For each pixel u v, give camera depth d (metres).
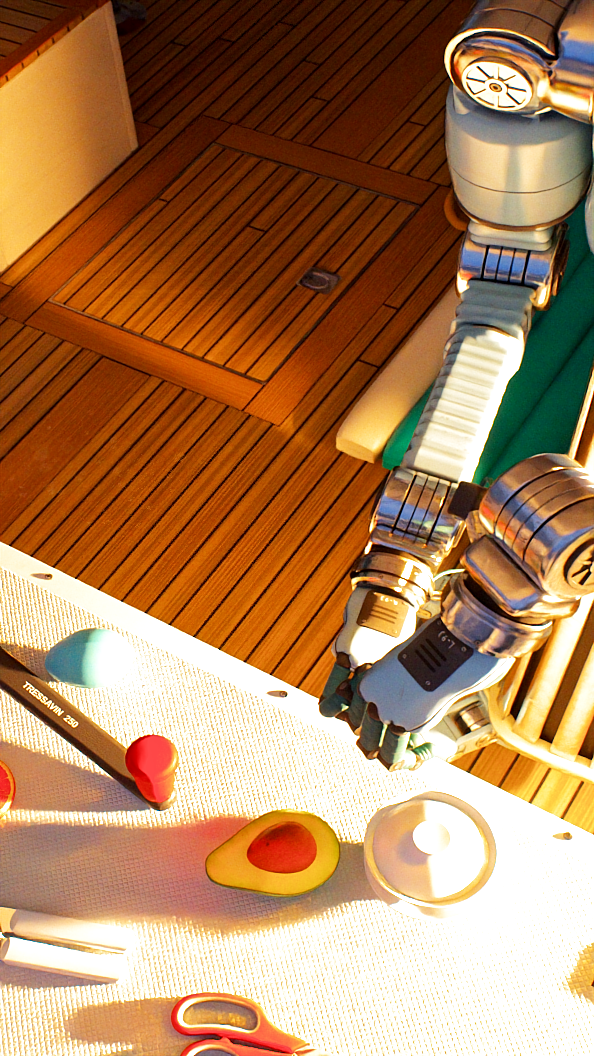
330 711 0.802
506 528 0.694
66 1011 0.967
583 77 0.887
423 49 3.087
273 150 2.904
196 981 0.971
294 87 3.047
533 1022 0.927
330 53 3.118
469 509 0.784
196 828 1.048
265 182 2.836
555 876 0.991
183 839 1.043
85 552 2.249
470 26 0.910
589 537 0.661
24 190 2.673
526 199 1.037
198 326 2.573
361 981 0.958
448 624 0.730
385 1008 0.944
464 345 1.105
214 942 0.988
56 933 0.995
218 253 2.705
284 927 0.989
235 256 2.693
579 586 0.683
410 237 2.671
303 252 2.678
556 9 0.898
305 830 0.989
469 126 0.990
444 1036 0.927
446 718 1.709
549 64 0.898
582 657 1.492
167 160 2.923
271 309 2.581
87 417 2.450
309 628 2.102
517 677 1.570
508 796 1.037
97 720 1.120
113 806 1.068
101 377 2.513
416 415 2.255
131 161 2.935
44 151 2.670
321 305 2.573
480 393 1.073
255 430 2.384
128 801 1.069
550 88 0.907
